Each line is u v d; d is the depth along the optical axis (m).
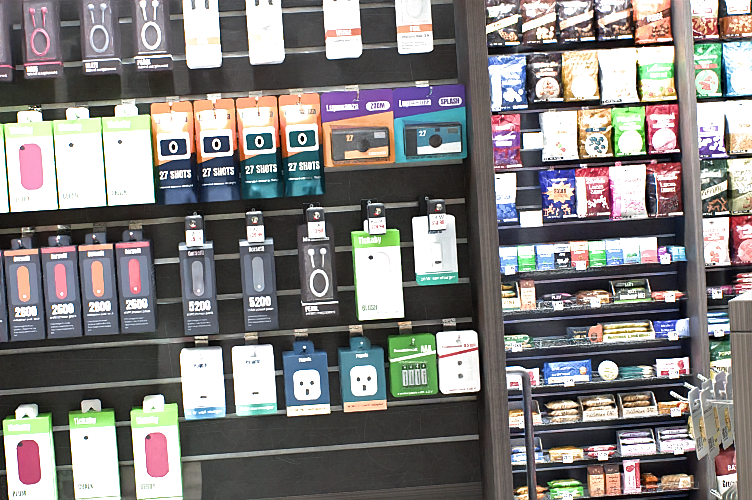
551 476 7.533
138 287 3.382
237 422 3.551
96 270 3.374
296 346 3.429
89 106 3.492
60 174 3.359
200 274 3.384
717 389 2.224
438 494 3.590
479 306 3.454
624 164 7.474
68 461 3.531
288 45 3.513
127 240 3.387
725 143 7.501
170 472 3.439
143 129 3.366
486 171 3.379
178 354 3.534
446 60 3.538
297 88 3.526
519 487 7.397
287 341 3.548
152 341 3.541
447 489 3.590
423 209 3.543
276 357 3.549
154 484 3.439
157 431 3.432
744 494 2.091
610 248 7.315
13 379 3.513
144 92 3.498
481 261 3.389
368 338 3.560
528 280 7.310
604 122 7.269
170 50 3.371
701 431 2.164
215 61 3.378
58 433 3.526
